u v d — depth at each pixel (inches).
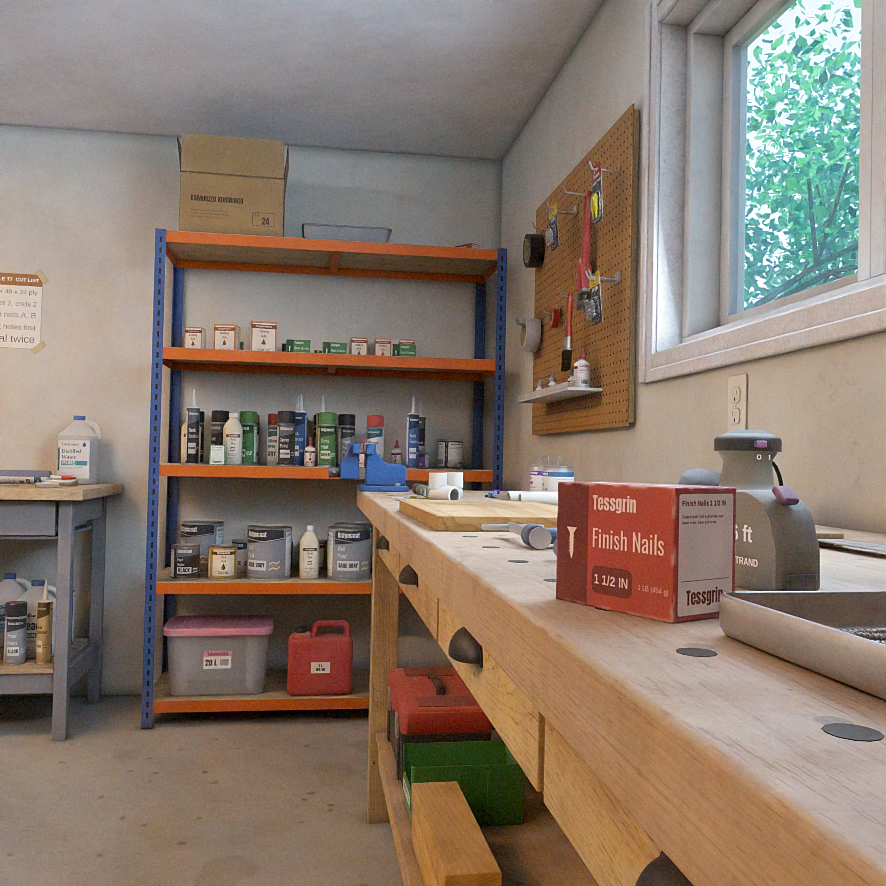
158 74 119.59
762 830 9.46
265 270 144.06
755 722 11.81
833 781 9.65
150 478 123.95
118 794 99.55
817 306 53.93
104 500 136.51
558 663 17.34
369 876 81.35
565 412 105.74
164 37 108.91
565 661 16.87
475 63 114.18
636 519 19.86
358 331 147.08
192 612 142.36
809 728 11.59
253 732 122.87
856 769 10.05
